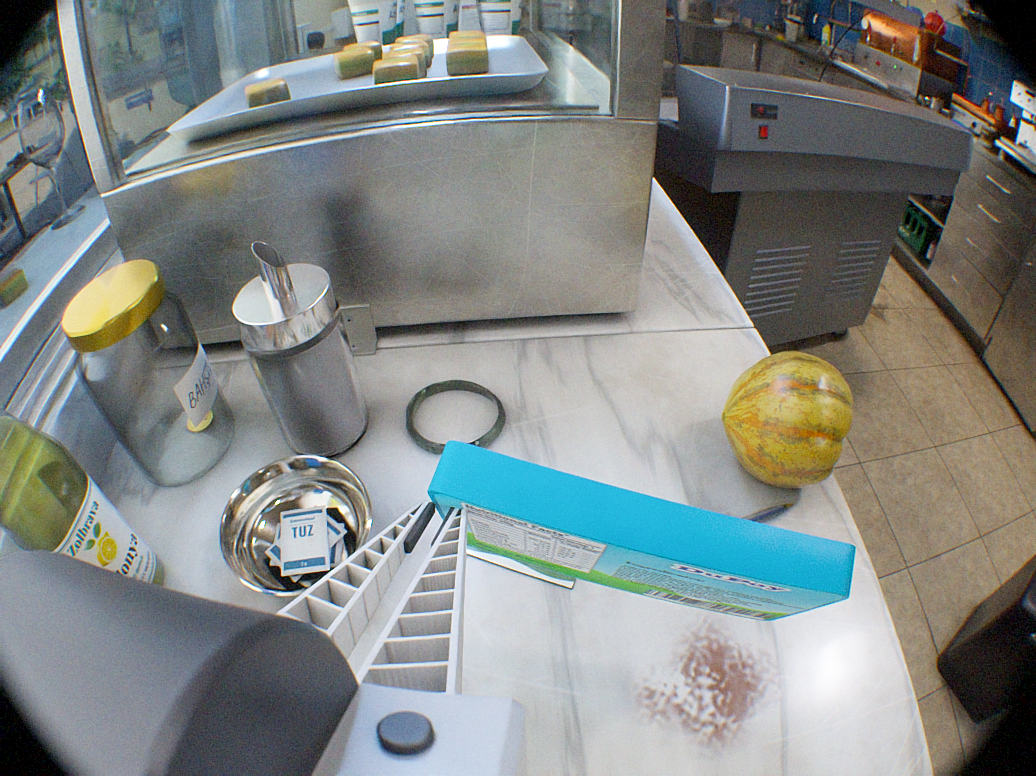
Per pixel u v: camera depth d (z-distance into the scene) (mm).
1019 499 1241
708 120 1030
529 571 312
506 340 474
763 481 331
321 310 310
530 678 264
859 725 214
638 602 295
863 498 1355
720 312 495
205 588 296
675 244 588
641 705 248
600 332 476
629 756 226
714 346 459
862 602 274
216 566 309
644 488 355
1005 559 1093
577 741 235
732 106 956
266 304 304
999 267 1546
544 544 185
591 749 231
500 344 465
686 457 372
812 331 1718
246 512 312
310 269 331
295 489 336
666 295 515
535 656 273
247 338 303
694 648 270
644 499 165
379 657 95
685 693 250
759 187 1139
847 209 1372
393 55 418
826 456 290
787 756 211
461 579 127
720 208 1362
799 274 1506
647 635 279
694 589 184
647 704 248
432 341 471
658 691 253
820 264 1501
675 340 465
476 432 395
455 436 392
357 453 382
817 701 232
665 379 430
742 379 341
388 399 421
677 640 275
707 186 1127
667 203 668
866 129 1050
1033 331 1372
